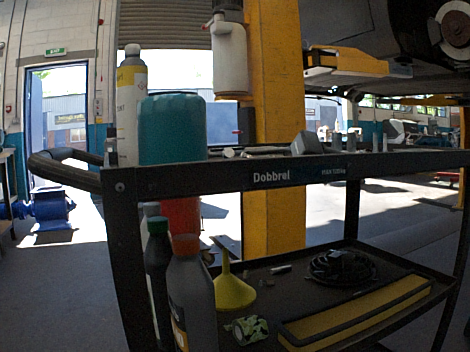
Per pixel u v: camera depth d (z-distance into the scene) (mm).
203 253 2089
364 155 430
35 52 3860
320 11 1927
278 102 1582
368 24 1555
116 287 321
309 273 851
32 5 3665
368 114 6325
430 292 668
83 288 1735
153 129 382
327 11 1860
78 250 2393
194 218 2074
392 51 1489
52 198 2966
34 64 3897
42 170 309
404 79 2391
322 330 551
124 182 312
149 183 329
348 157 423
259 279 867
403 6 1449
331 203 3857
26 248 2353
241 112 1695
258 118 1619
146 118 384
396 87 2714
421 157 492
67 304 1519
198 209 2117
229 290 731
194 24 4669
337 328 529
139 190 326
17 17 3602
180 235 458
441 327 681
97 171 4466
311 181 404
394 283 689
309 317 595
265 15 1493
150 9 4367
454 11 1052
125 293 325
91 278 1886
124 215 316
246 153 661
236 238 2707
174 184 339
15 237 2557
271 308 706
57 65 4135
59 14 3893
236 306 708
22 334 1151
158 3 4415
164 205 1972
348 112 6104
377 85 2719
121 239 318
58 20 3908
